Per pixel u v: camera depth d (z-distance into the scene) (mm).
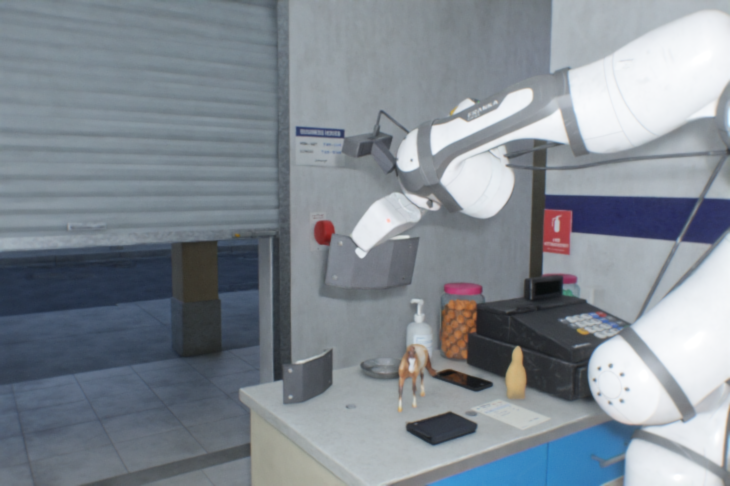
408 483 1047
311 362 1406
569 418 1304
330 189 3273
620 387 657
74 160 2495
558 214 2347
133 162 2625
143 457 3122
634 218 2104
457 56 3686
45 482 2857
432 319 3763
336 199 3299
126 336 5566
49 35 2423
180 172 2731
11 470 2973
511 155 849
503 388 1493
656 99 627
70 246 2492
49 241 2457
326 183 3256
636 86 633
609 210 2184
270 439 1380
